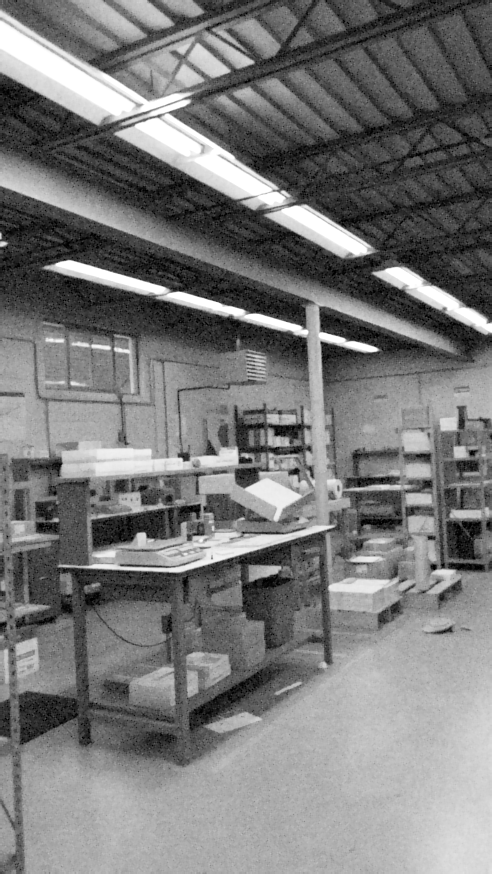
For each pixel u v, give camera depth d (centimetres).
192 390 957.7
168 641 439.8
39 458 678.9
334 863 249.3
